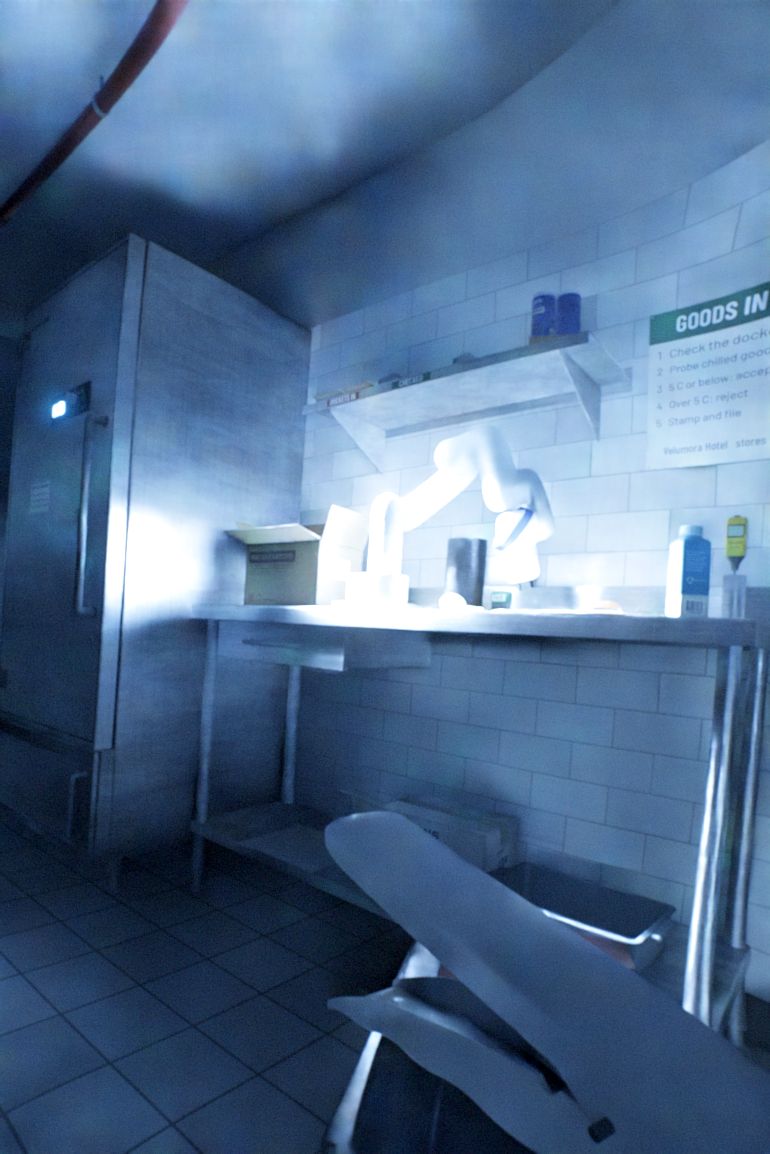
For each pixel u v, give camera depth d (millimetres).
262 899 1955
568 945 208
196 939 1674
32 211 2505
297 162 2160
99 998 1365
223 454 2092
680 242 1508
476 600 1591
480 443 1463
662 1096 154
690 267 1490
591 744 1620
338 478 2256
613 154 1629
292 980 1503
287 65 1786
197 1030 1280
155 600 1929
